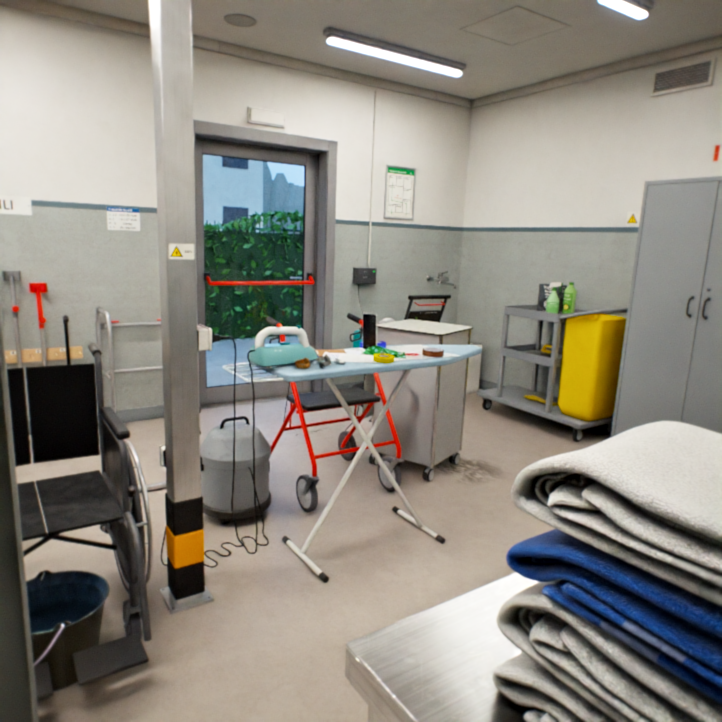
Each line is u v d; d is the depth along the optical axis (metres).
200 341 1.981
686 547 0.418
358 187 4.902
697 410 3.471
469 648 0.657
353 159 4.824
